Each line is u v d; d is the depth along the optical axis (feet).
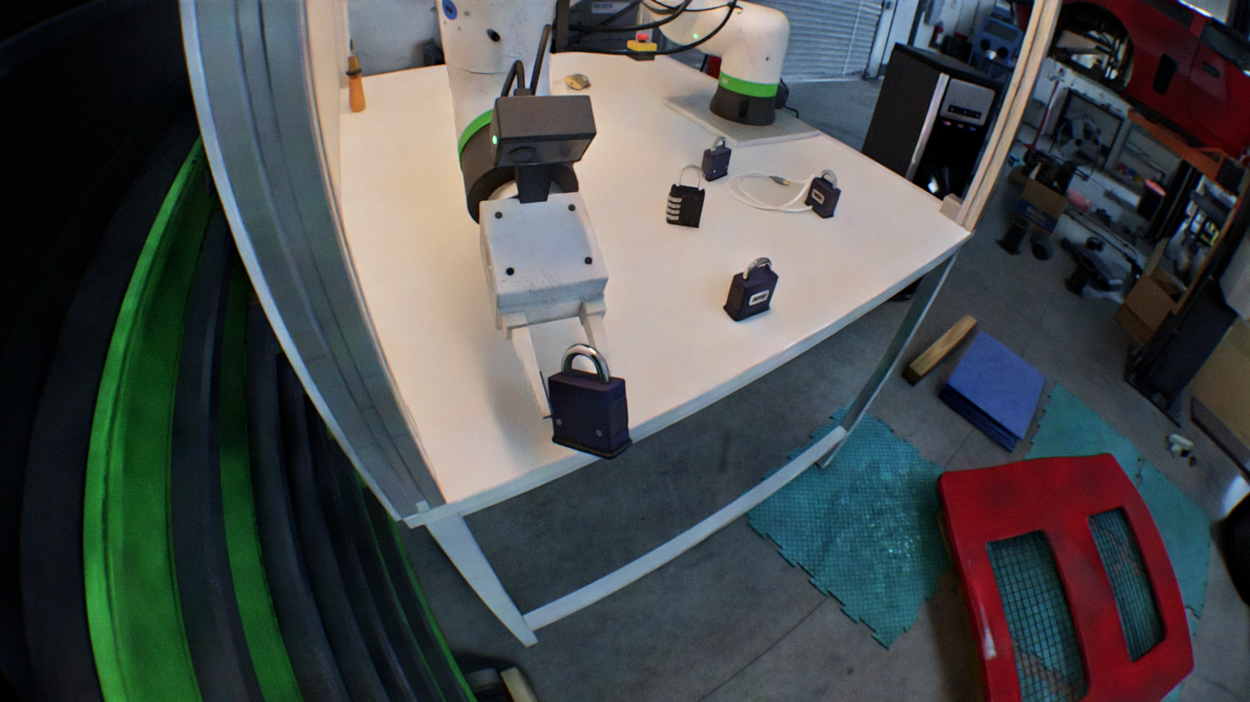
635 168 2.649
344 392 0.676
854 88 17.829
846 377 5.282
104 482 0.272
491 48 1.191
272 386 1.119
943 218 2.703
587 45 9.584
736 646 2.758
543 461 1.169
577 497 3.737
